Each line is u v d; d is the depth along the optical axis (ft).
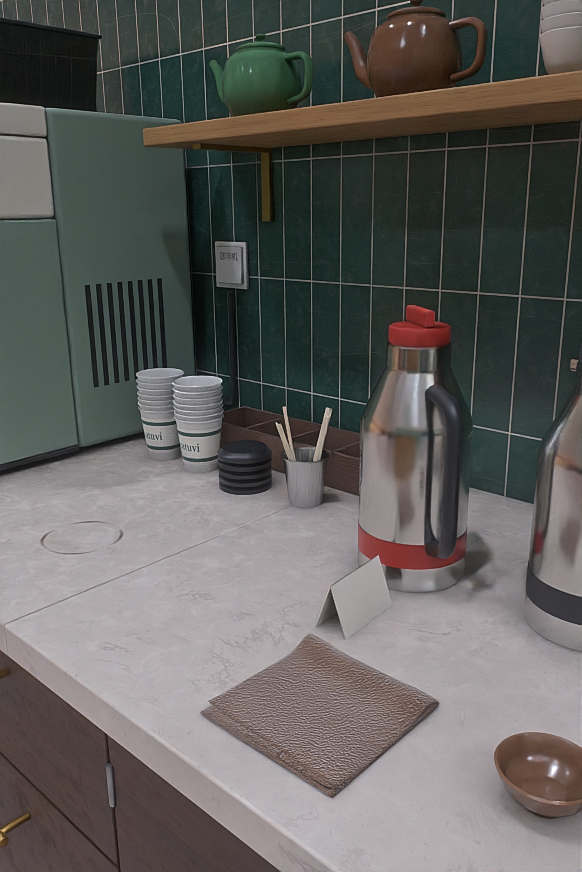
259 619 2.657
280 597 2.806
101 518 3.549
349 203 4.007
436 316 3.793
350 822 1.774
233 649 2.478
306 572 2.996
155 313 4.643
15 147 3.819
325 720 2.100
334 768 1.911
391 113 2.999
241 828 1.871
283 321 4.531
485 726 2.095
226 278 4.727
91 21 5.152
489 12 3.274
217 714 2.134
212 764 1.966
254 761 1.974
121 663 2.410
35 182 3.930
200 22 4.458
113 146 4.217
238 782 1.903
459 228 3.598
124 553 3.184
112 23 5.006
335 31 3.831
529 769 1.875
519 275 3.444
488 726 2.095
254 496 3.796
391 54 3.047
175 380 4.118
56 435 4.305
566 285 3.305
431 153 3.613
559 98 2.546
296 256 4.346
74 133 4.034
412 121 3.057
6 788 3.296
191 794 2.004
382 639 2.524
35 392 4.159
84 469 4.227
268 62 3.613
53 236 4.060
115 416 4.574
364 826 1.762
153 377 4.181
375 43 3.111
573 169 3.176
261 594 2.830
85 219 4.178
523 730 2.077
